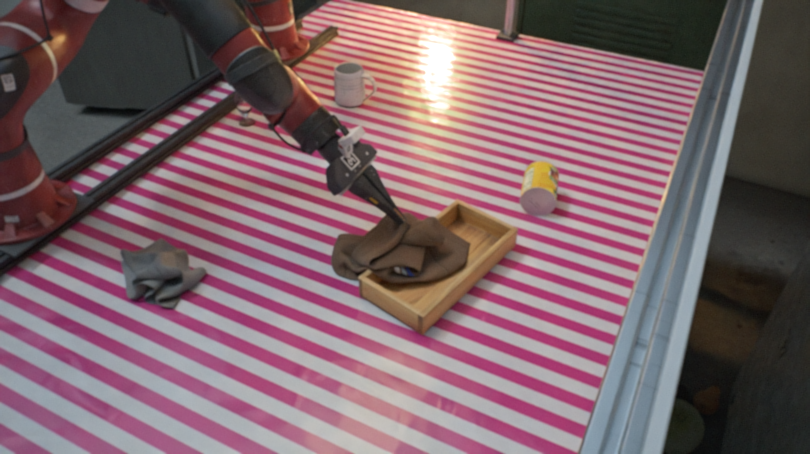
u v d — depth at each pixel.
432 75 1.916
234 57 1.006
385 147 1.621
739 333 2.152
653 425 0.233
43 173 1.323
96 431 1.008
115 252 1.322
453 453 0.981
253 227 1.383
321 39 2.041
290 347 1.135
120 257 1.311
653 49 2.678
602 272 1.281
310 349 1.132
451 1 2.984
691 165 0.365
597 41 2.762
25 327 1.169
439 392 1.064
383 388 1.070
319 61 1.984
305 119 1.159
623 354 0.257
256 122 1.710
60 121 3.171
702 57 2.607
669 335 0.265
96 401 1.050
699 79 1.900
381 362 1.111
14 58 1.124
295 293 1.235
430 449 0.986
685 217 0.323
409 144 1.631
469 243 1.324
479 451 0.983
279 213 1.420
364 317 1.189
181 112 1.749
